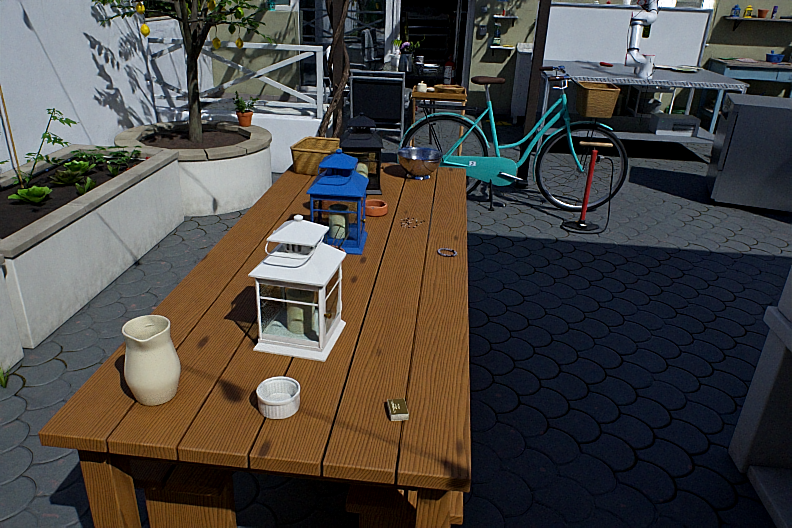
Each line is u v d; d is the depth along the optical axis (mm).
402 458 1168
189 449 1171
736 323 3237
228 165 4328
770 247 4236
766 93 7678
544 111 6093
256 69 8246
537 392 2622
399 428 1246
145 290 3328
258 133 4812
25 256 2666
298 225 1404
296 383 1295
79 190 3288
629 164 6123
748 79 7635
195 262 3674
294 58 5053
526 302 3366
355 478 1155
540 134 4538
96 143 4422
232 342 1514
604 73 6139
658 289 3573
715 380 2752
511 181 4671
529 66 7398
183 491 1499
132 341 1208
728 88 5802
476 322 3146
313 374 1404
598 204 4711
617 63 7023
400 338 1560
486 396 2583
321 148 2994
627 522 1998
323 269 1404
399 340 1551
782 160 4708
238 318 1621
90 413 1252
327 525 1943
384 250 2108
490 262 3832
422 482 1141
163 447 1176
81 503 1987
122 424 1226
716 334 3125
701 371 2813
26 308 2699
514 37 7729
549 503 2060
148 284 3393
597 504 2063
